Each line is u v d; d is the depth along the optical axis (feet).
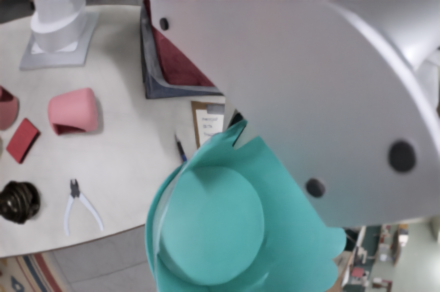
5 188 0.440
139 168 1.145
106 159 1.025
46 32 0.558
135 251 3.061
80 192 0.883
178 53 1.088
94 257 2.562
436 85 0.391
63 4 0.505
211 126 1.506
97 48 1.015
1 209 0.351
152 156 1.208
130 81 1.161
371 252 4.185
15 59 0.588
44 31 0.548
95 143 0.993
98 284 2.446
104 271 2.602
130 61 1.167
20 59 0.620
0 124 0.498
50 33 0.586
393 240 3.796
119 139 1.088
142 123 1.190
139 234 3.176
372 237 4.960
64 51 0.811
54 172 0.813
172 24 0.173
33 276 1.576
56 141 0.838
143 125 1.193
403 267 2.257
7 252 0.451
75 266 2.277
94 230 0.911
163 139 1.268
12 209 0.427
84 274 2.339
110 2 3.107
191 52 0.179
